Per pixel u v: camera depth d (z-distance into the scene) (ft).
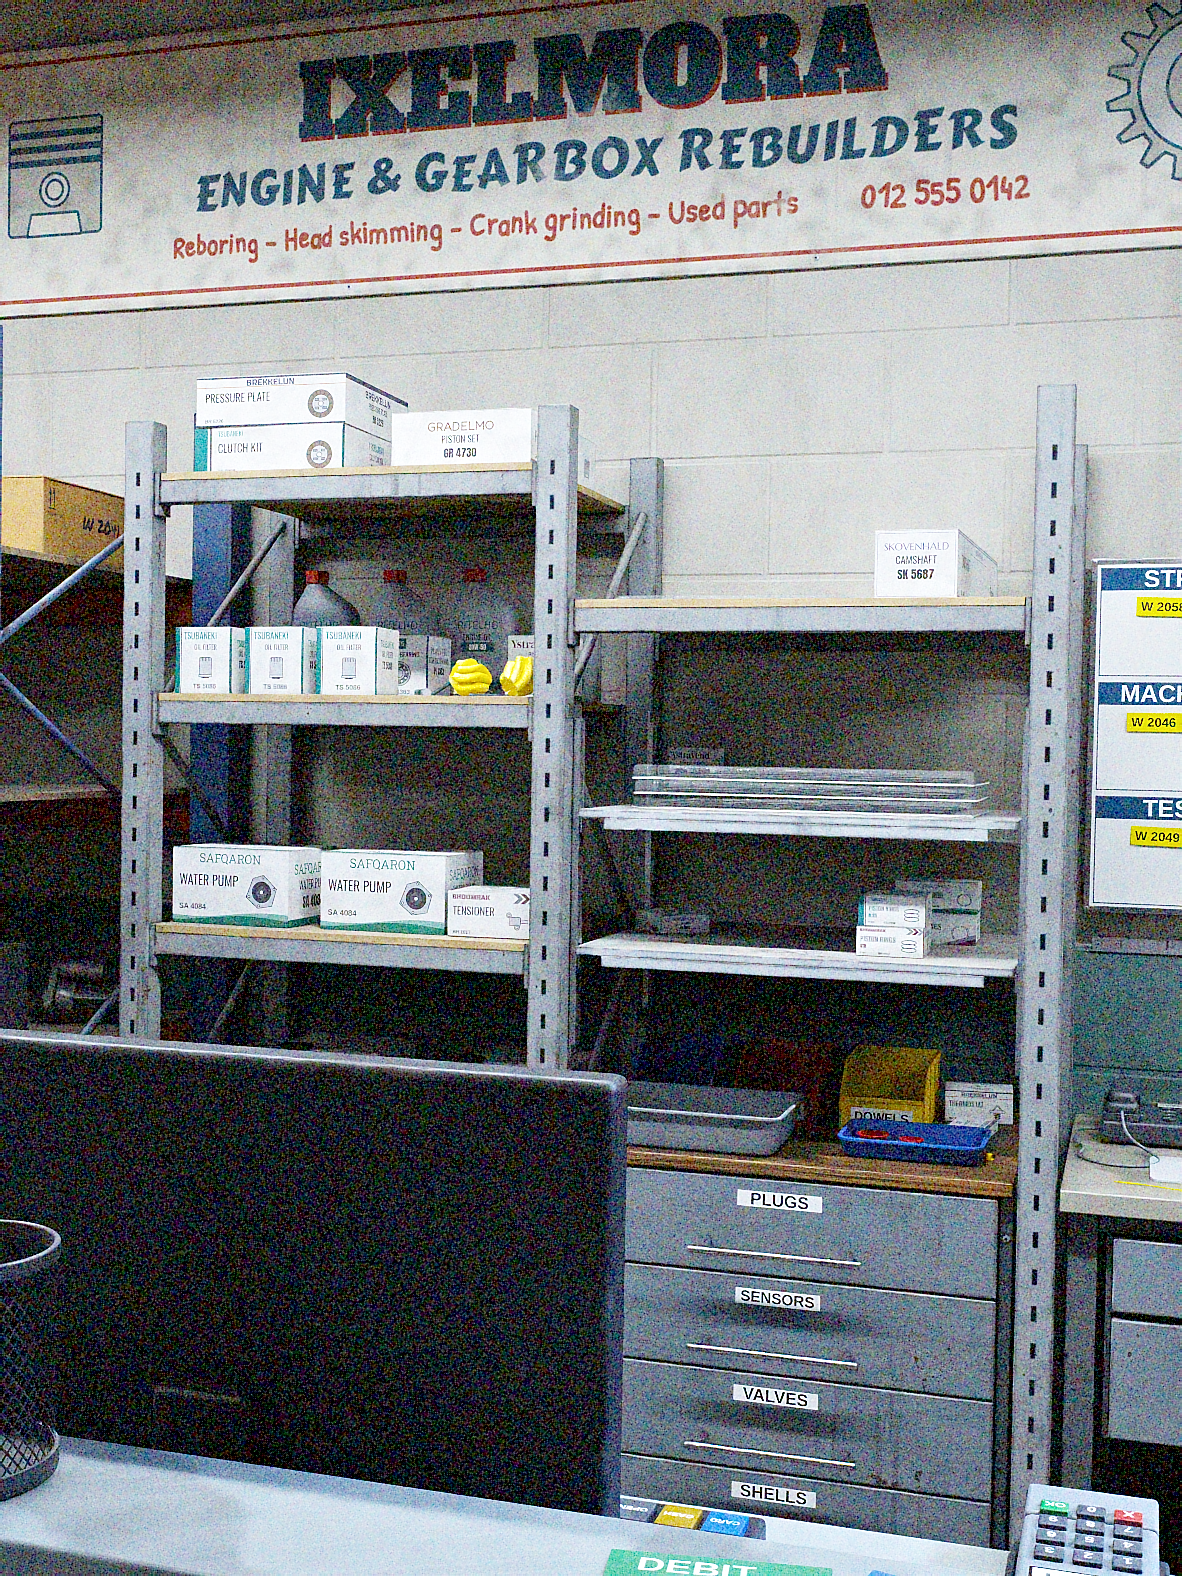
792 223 9.947
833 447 9.951
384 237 10.662
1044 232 9.554
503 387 10.509
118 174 11.175
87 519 9.996
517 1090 2.734
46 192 11.327
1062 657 7.878
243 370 10.999
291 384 9.187
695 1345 8.323
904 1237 8.169
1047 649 7.896
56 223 11.311
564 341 10.395
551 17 10.331
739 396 10.100
